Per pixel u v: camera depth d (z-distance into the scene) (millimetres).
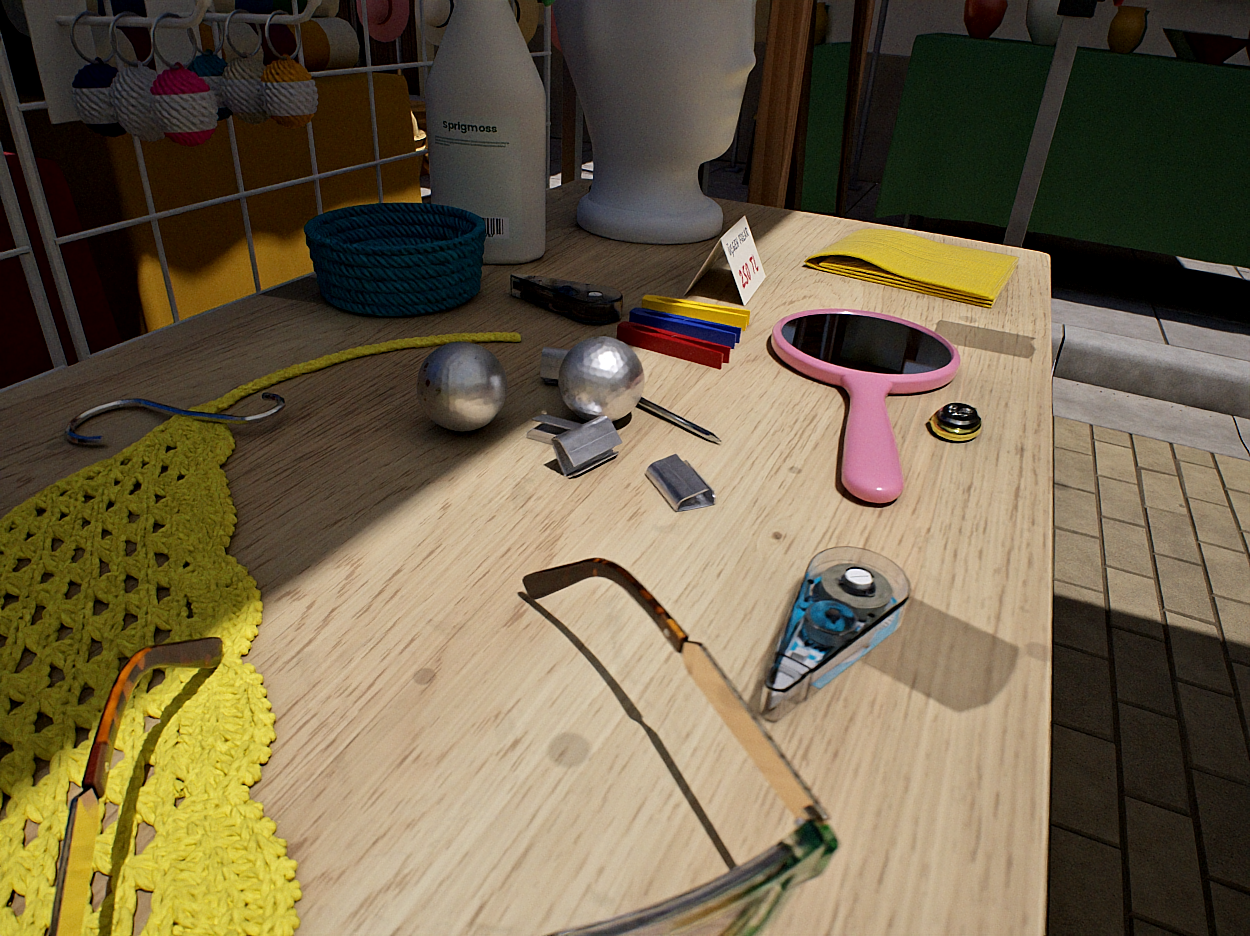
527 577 283
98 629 260
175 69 405
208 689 240
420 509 335
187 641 226
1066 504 1790
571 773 227
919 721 250
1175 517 1766
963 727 248
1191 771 1162
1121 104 2390
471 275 534
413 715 242
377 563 303
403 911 190
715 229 717
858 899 198
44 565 286
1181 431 2155
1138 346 2349
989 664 273
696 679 216
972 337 543
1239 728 1236
